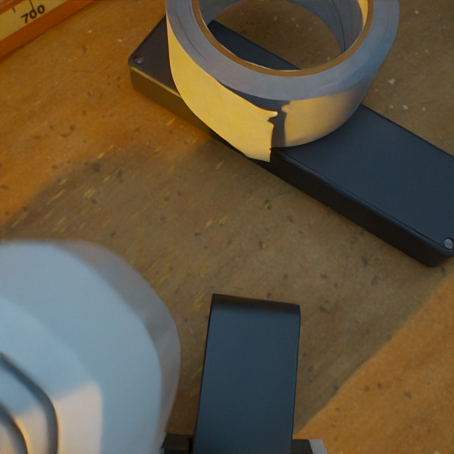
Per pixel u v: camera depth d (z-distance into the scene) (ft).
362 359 0.879
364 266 0.930
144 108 1.004
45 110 0.991
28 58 1.025
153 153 0.976
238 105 0.771
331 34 1.083
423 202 0.882
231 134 0.858
